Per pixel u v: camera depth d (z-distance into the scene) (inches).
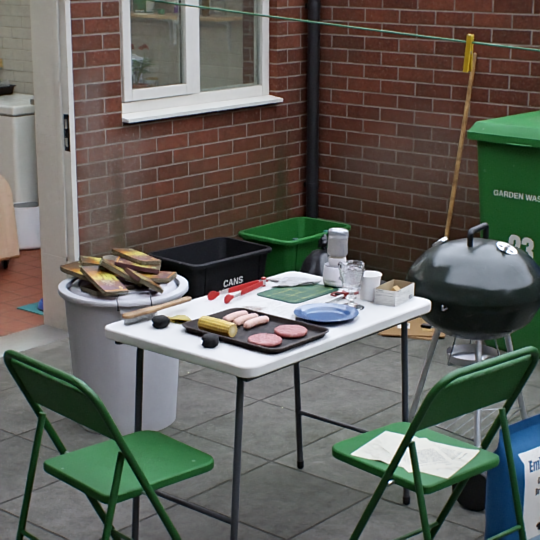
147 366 188.64
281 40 272.11
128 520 163.21
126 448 125.46
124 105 243.69
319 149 284.17
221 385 213.36
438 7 257.02
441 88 260.17
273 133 275.13
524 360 133.84
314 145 280.42
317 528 161.01
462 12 253.60
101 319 185.51
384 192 274.61
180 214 257.22
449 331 166.85
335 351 231.28
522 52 246.54
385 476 131.27
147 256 198.53
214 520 163.23
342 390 211.00
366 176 276.98
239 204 270.46
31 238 306.89
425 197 267.83
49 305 245.15
